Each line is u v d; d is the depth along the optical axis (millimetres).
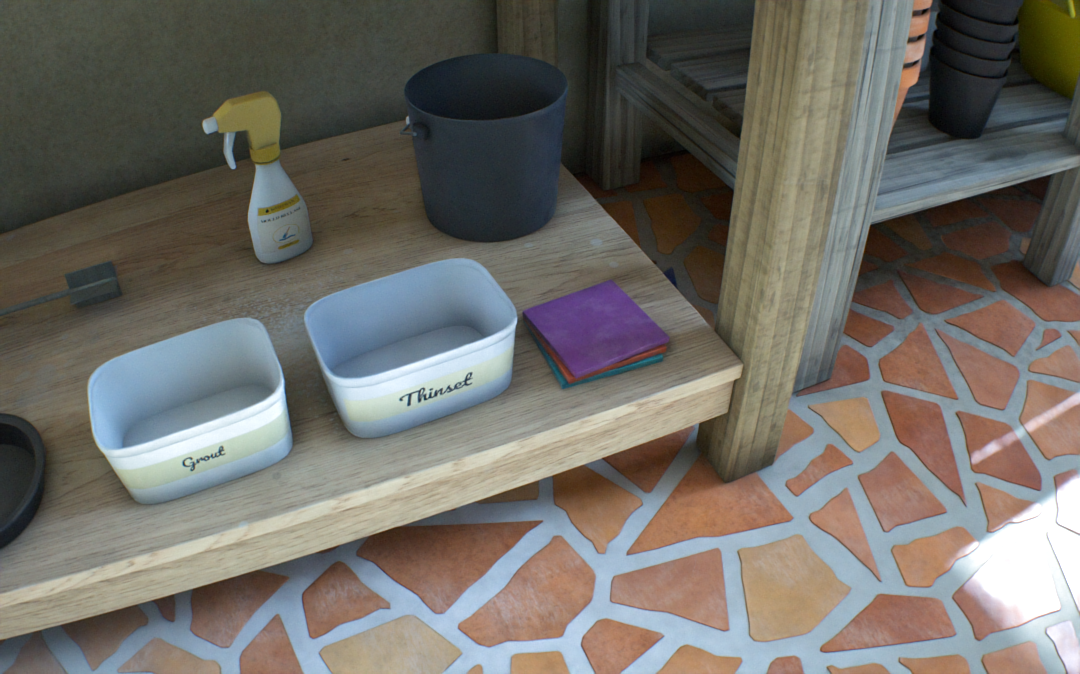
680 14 1395
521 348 903
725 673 812
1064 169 1119
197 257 1031
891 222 1410
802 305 851
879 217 989
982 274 1303
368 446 802
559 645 843
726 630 850
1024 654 795
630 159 1448
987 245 1366
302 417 829
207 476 748
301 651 830
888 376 1128
